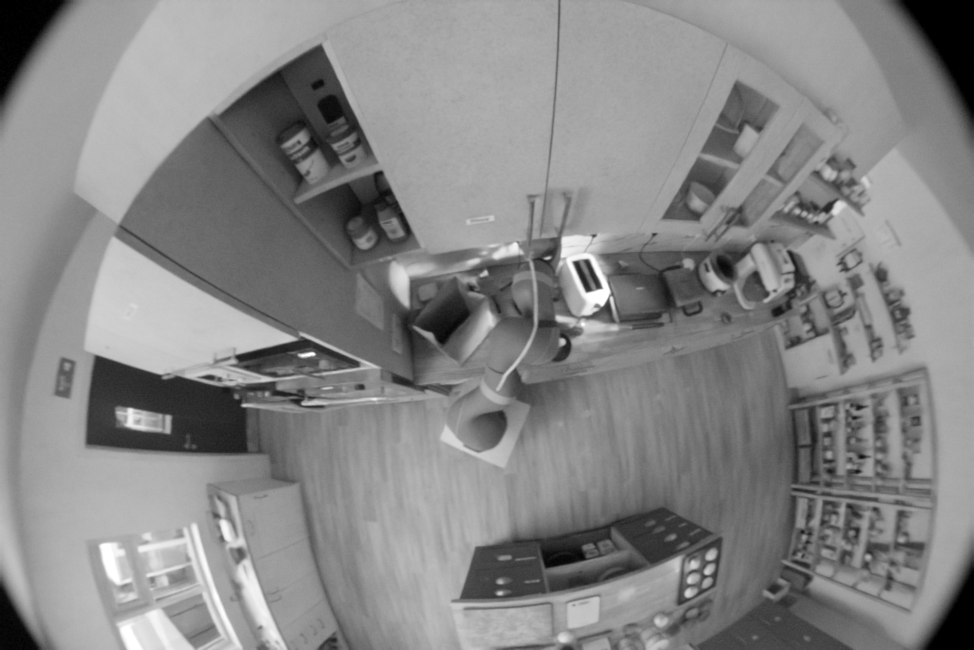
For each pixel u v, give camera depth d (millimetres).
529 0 127
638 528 1316
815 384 1259
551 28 170
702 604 585
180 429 1105
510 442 1278
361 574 1631
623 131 348
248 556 936
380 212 600
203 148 170
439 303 1009
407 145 370
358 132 498
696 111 252
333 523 1813
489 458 1264
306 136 336
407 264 1247
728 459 1581
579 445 1862
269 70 146
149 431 762
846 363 738
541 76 257
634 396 1918
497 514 1764
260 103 246
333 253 644
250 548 1005
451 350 979
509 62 234
